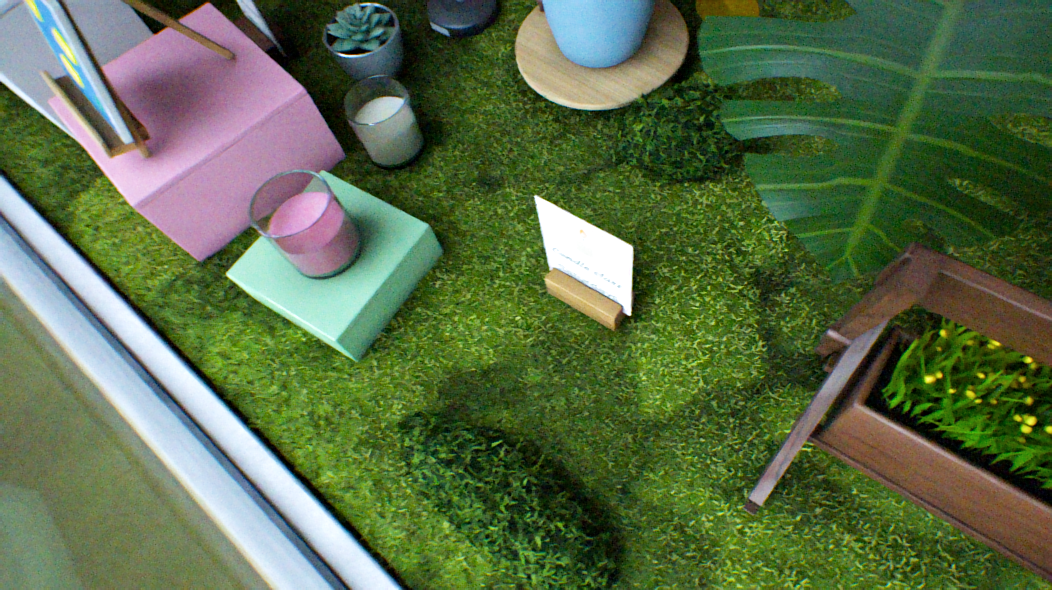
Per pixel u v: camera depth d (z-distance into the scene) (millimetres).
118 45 865
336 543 618
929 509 531
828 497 597
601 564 564
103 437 736
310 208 663
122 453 725
